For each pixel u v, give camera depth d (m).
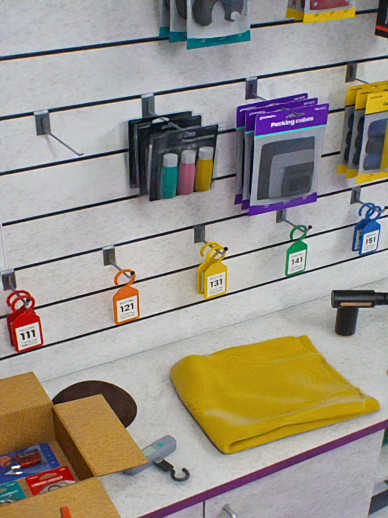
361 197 1.957
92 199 1.588
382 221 2.041
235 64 1.583
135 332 1.831
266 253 1.900
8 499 1.465
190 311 1.880
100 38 1.420
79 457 1.451
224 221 1.784
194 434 1.627
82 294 1.700
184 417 1.672
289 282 1.992
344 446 1.673
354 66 1.729
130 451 1.443
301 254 1.858
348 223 1.983
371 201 1.982
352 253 2.050
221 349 1.882
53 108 1.459
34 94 1.415
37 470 1.529
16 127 1.431
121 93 1.496
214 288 1.779
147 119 1.497
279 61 1.630
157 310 1.828
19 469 1.531
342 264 2.053
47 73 1.407
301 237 1.832
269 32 1.583
